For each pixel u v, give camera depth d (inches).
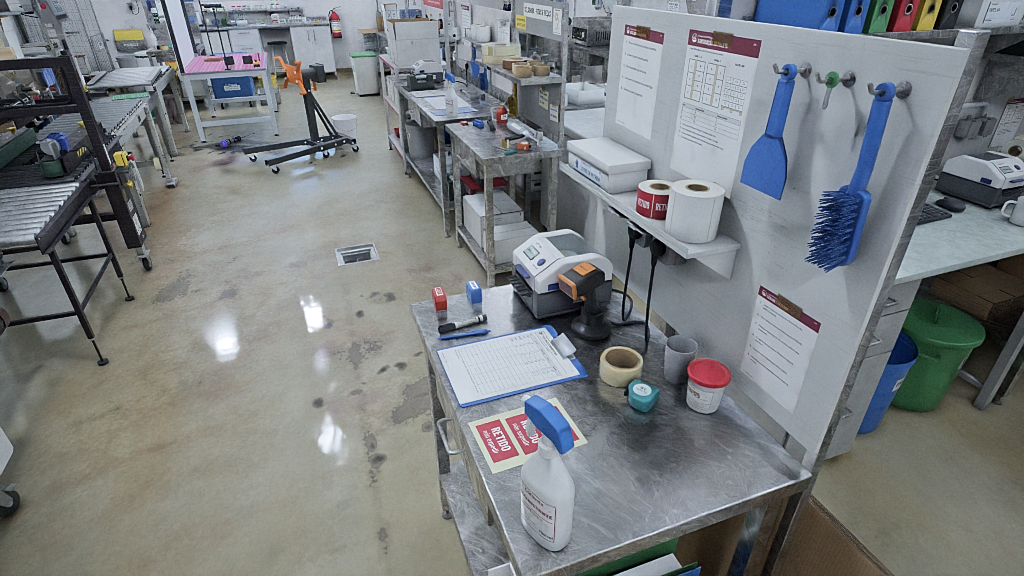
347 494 83.99
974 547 75.61
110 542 77.08
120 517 80.59
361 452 91.20
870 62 31.79
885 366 85.16
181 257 152.22
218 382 106.62
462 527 68.18
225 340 118.52
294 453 91.07
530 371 52.80
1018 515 79.90
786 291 40.86
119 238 163.07
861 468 87.63
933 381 94.27
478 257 137.23
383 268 146.04
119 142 156.54
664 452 44.24
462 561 74.48
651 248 51.55
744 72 40.79
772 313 42.52
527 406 33.76
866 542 76.45
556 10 111.91
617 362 53.79
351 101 322.51
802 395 41.20
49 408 100.53
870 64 31.81
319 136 235.95
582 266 54.72
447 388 51.05
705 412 47.81
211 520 80.13
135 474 87.41
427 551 75.77
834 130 34.76
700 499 40.34
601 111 153.25
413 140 191.76
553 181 125.31
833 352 37.88
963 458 89.20
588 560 36.67
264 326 123.02
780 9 69.75
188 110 305.91
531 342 56.82
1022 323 90.17
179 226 170.26
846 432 83.97
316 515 80.80
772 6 70.83
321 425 96.57
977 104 97.17
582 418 47.59
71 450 91.78
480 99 159.13
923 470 87.17
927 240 77.35
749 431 46.15
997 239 77.52
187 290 136.78
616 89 57.54
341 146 243.40
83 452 91.40
